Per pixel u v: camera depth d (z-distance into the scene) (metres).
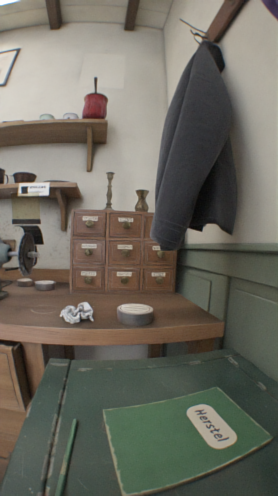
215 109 0.406
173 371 0.391
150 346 1.076
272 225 0.398
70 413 0.254
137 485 0.132
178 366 0.411
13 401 0.407
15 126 0.805
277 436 0.176
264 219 0.424
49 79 1.002
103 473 0.153
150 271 0.865
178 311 0.630
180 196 0.406
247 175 0.476
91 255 0.822
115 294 0.843
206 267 0.734
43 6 0.734
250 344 0.462
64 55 0.997
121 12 0.907
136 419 0.243
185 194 0.399
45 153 1.043
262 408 0.243
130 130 1.107
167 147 0.499
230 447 0.174
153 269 0.866
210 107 0.406
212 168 0.430
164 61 1.107
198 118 0.406
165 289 0.879
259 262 0.453
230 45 0.409
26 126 0.824
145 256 0.858
